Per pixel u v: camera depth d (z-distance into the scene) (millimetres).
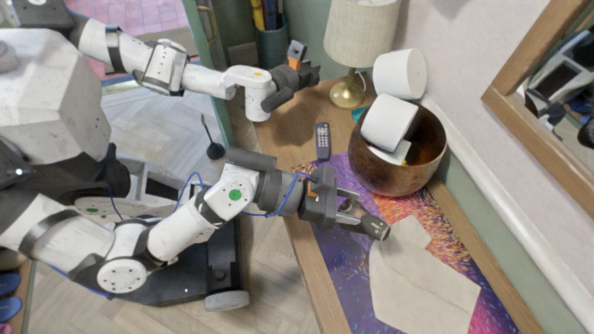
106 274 521
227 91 772
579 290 590
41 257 492
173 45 758
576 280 595
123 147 1951
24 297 1401
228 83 739
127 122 2068
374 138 751
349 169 937
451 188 892
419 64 814
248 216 1696
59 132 548
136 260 541
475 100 718
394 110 720
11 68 524
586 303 582
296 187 567
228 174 542
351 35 801
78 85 610
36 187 678
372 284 738
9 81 510
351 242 810
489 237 797
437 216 854
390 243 790
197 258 1399
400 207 868
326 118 1056
